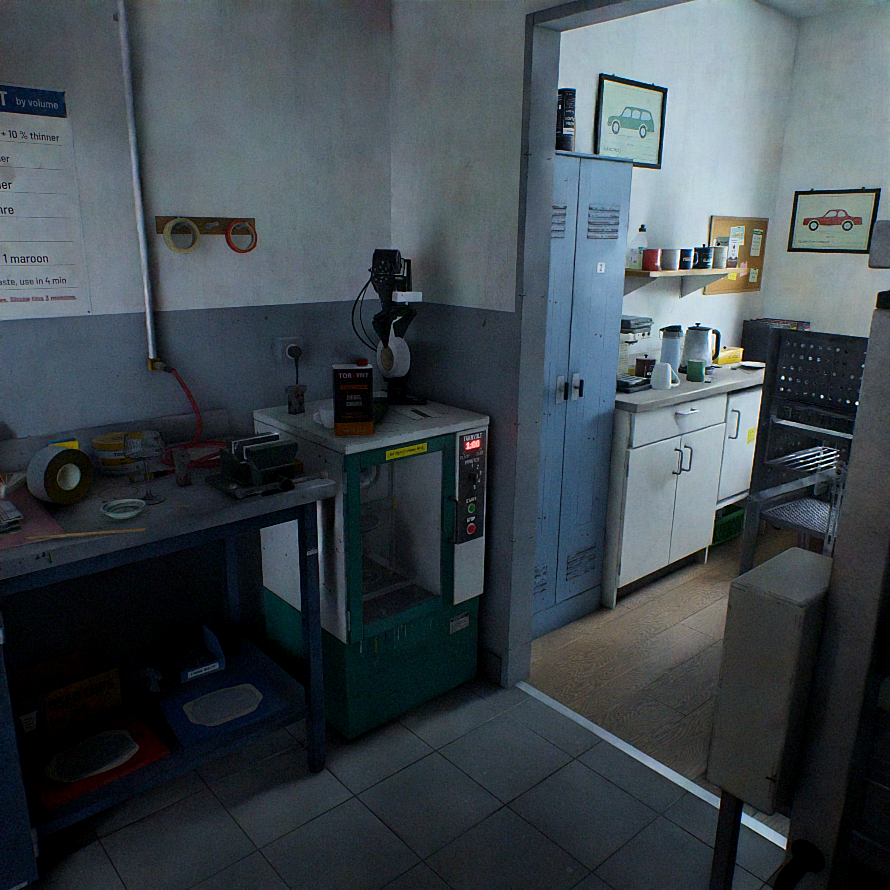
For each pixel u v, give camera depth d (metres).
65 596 2.236
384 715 2.394
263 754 2.305
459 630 2.544
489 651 2.700
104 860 1.911
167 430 2.303
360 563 2.170
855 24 4.014
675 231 3.872
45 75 1.927
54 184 1.985
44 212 1.983
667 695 2.627
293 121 2.391
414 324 2.712
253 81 2.281
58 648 2.255
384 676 2.356
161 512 1.761
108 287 2.134
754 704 0.700
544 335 2.389
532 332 2.350
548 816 2.074
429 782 2.197
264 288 2.446
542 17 2.062
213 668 2.332
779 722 0.684
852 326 4.275
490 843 1.980
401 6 2.488
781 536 4.034
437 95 2.430
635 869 1.904
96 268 2.103
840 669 0.677
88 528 1.662
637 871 1.898
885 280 4.110
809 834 0.727
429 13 2.396
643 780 2.215
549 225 2.299
